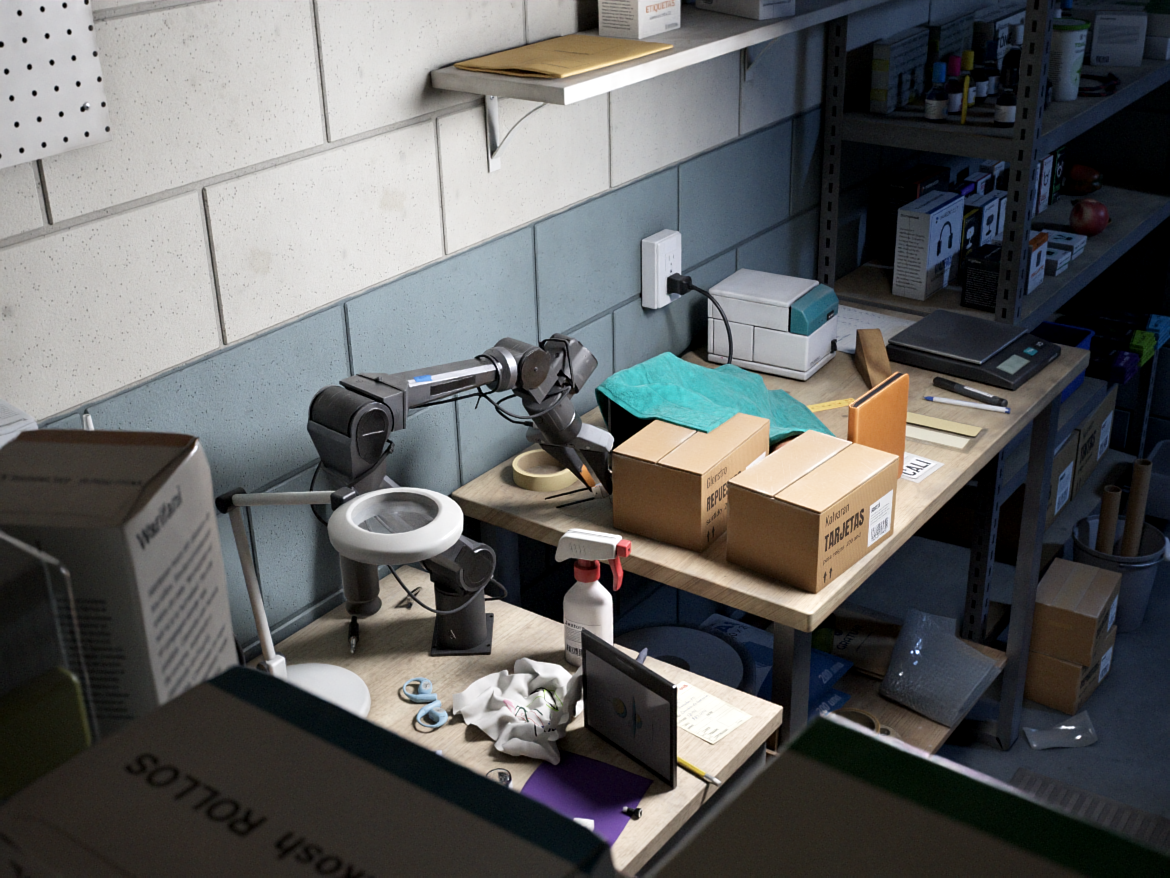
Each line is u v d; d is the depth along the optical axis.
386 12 1.807
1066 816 0.213
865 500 1.893
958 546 3.450
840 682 2.756
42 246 1.488
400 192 1.904
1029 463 2.641
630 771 1.651
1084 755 2.886
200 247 1.655
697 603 2.883
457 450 2.140
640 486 1.970
